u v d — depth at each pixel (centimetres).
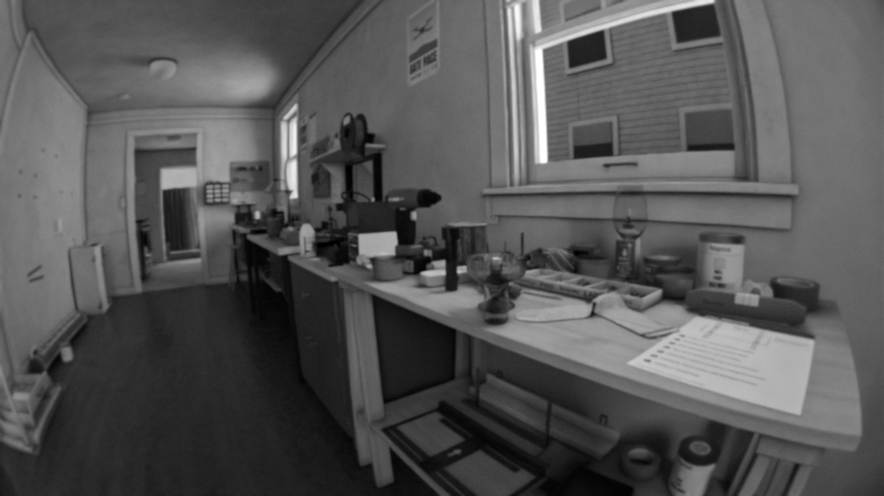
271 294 330.7
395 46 192.3
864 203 43.4
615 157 105.4
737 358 36.0
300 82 350.1
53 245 211.5
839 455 42.7
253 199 473.1
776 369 30.9
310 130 330.2
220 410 152.2
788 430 21.1
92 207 331.2
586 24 106.2
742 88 68.4
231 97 400.7
